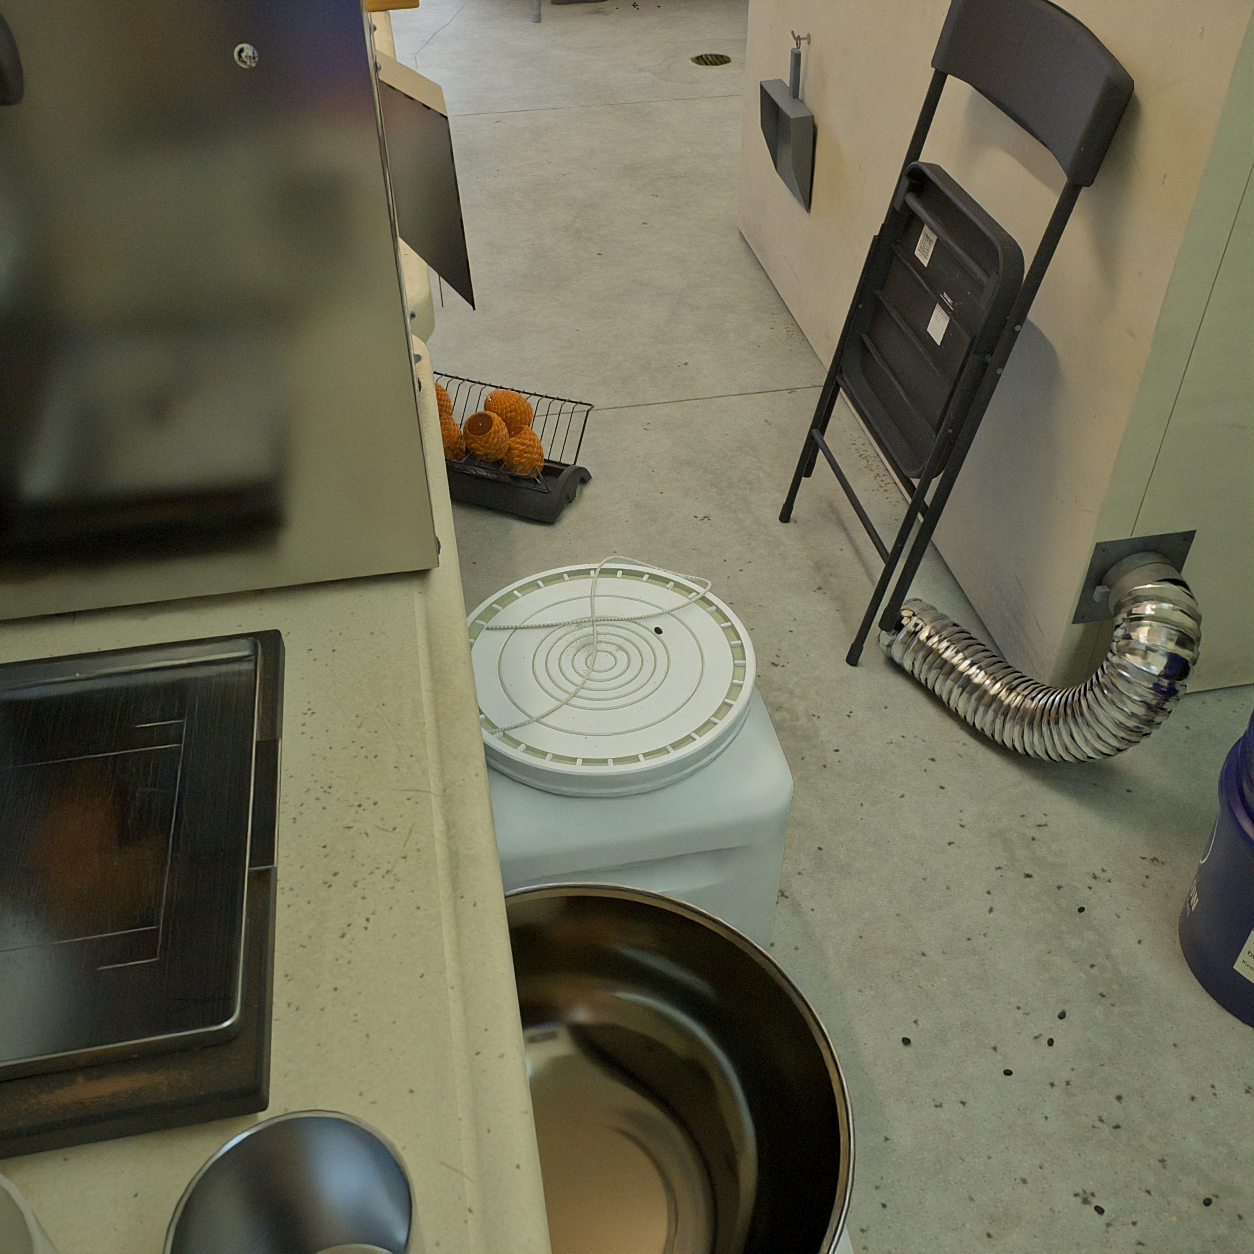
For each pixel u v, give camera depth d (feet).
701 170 12.029
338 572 2.431
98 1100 1.565
